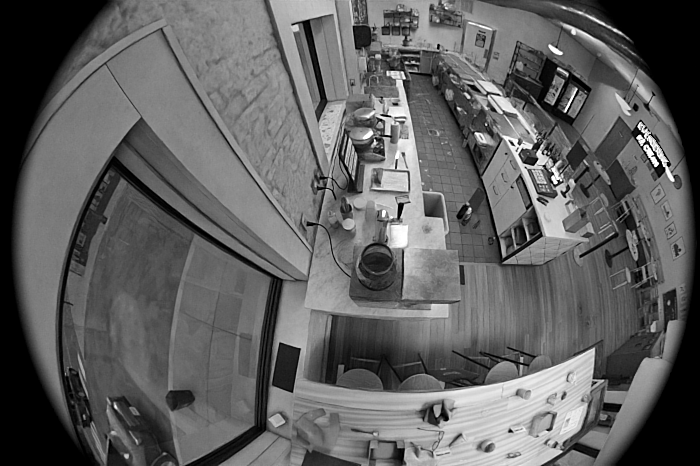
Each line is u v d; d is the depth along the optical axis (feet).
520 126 5.919
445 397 2.455
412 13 8.673
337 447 2.230
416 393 2.572
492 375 3.168
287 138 2.851
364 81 7.937
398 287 2.322
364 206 4.548
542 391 1.969
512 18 5.315
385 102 6.390
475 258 6.807
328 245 4.369
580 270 5.580
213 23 0.705
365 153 5.020
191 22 0.499
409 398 2.549
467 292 6.341
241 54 1.273
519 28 5.901
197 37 0.658
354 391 2.705
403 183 4.789
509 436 1.725
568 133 10.304
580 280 5.391
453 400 2.396
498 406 2.138
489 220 7.380
